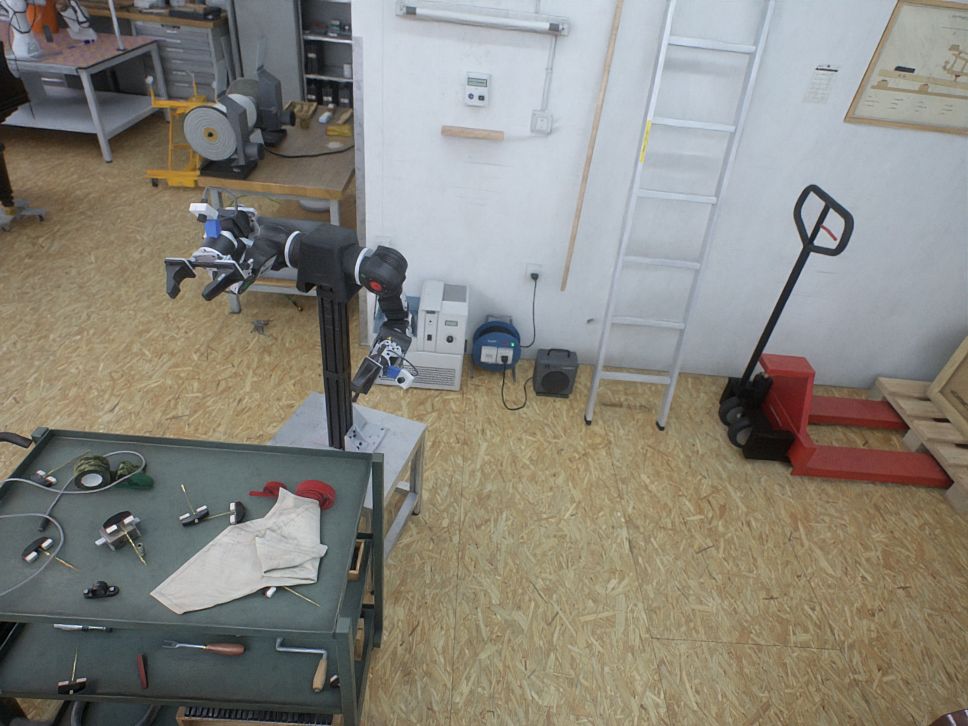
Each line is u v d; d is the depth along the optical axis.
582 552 2.289
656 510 2.494
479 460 2.616
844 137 2.527
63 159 4.765
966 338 2.907
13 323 3.042
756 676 1.972
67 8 4.626
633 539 2.363
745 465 2.765
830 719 1.886
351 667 1.136
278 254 1.521
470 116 2.485
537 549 2.278
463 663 1.906
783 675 1.984
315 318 3.353
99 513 1.225
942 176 2.626
